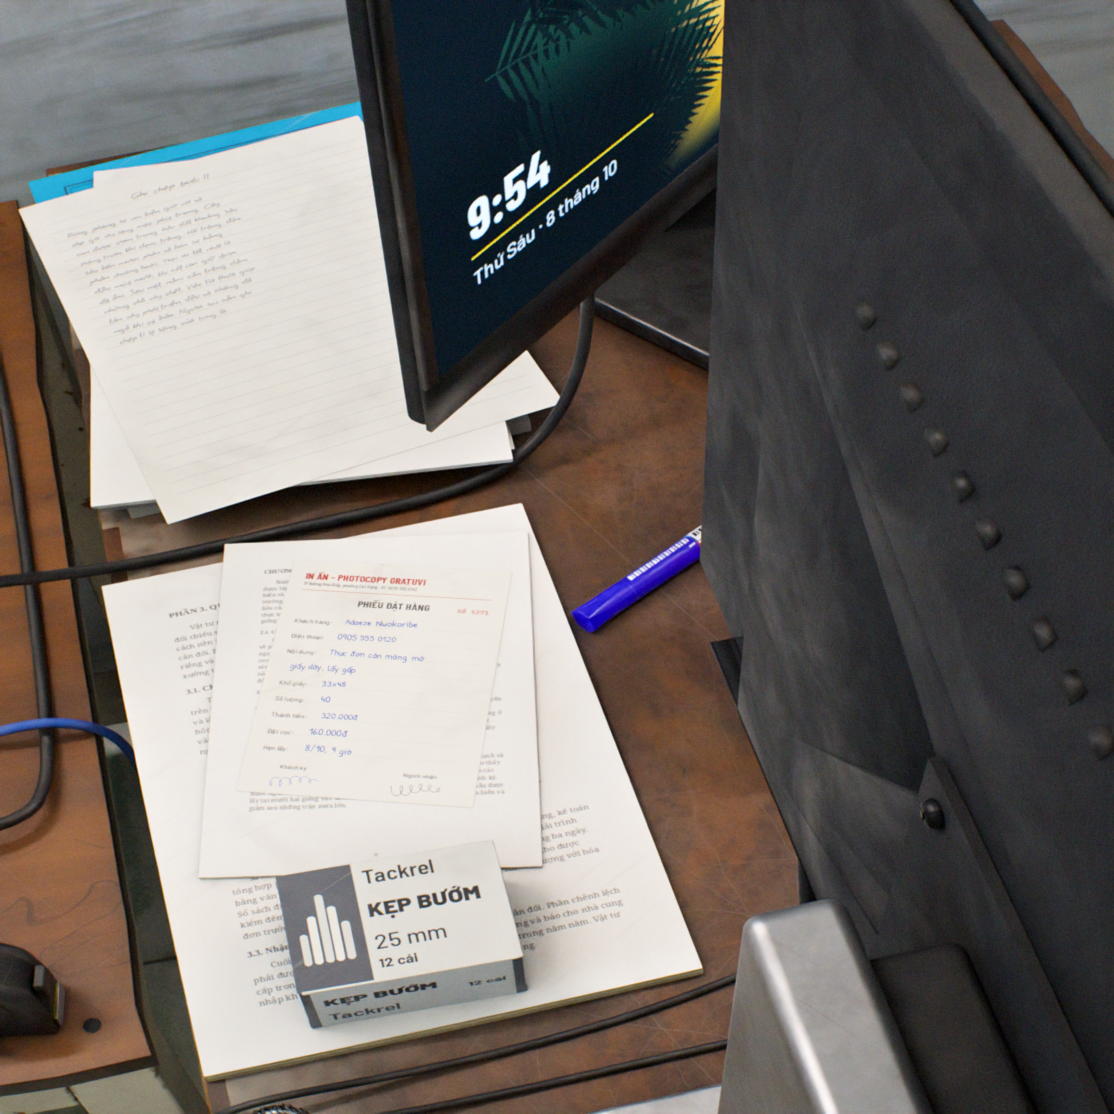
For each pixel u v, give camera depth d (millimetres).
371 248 1108
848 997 413
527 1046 806
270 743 903
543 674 927
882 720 469
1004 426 386
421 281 798
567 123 826
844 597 475
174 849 870
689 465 1019
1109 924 349
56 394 1311
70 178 1166
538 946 833
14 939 871
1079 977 372
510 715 909
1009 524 381
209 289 1090
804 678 536
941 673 414
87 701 957
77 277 1101
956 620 395
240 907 850
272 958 833
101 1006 848
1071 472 369
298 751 899
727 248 602
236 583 966
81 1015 846
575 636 950
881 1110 396
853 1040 407
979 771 404
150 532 1002
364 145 1169
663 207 944
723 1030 812
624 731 913
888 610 441
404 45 699
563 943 834
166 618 956
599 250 913
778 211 537
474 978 796
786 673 556
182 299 1086
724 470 686
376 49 687
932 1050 414
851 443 437
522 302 881
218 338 1064
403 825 872
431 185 766
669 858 867
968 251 402
